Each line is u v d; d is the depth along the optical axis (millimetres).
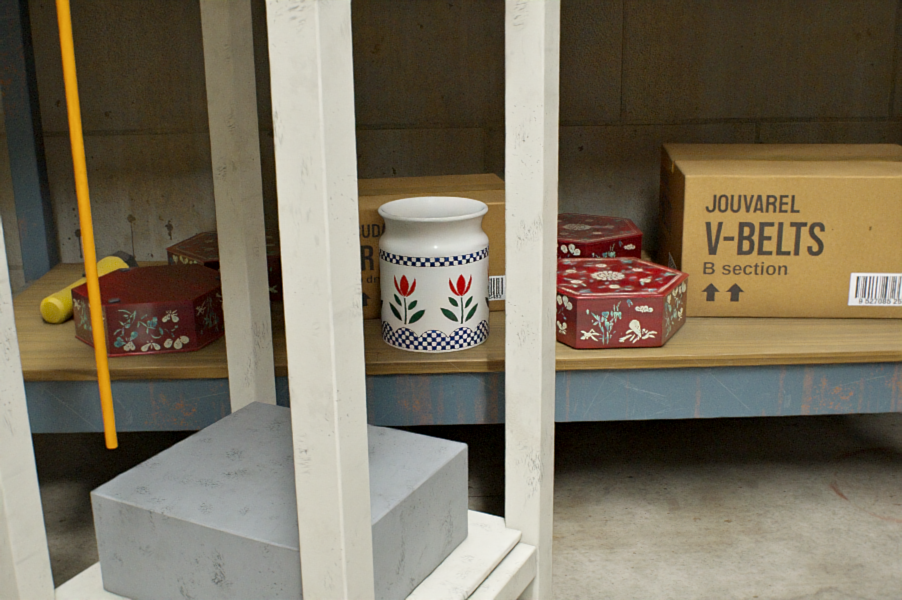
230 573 872
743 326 1360
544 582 1079
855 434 1624
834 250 1357
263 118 1724
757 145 1579
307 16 616
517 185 959
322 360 678
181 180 1749
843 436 1618
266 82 1708
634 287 1296
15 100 1610
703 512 1396
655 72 1721
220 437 1039
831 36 1711
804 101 1741
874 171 1359
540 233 961
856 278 1364
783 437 1619
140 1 1666
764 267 1371
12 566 896
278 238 1572
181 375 1250
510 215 970
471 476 1510
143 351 1287
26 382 1256
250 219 1127
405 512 920
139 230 1771
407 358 1263
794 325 1361
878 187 1331
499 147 1749
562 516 1392
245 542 854
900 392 1292
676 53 1713
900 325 1354
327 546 719
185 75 1701
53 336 1360
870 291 1368
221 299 1345
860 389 1289
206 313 1313
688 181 1346
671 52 1712
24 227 1667
